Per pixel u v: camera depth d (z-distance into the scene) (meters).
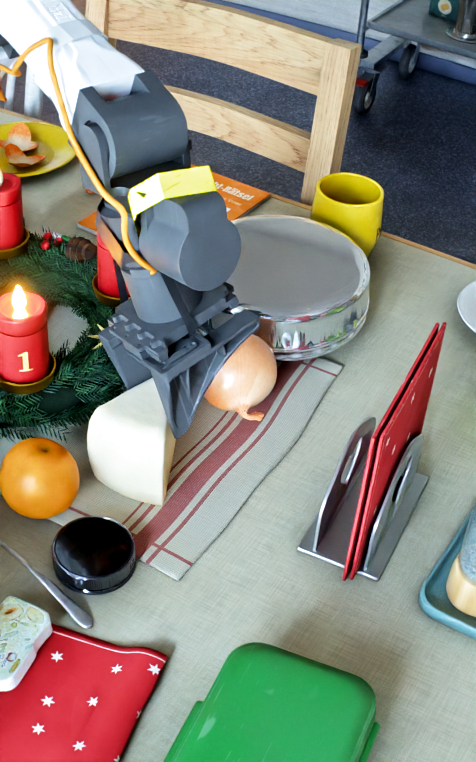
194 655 0.821
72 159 1.418
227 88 3.356
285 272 1.106
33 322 0.907
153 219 0.785
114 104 0.774
